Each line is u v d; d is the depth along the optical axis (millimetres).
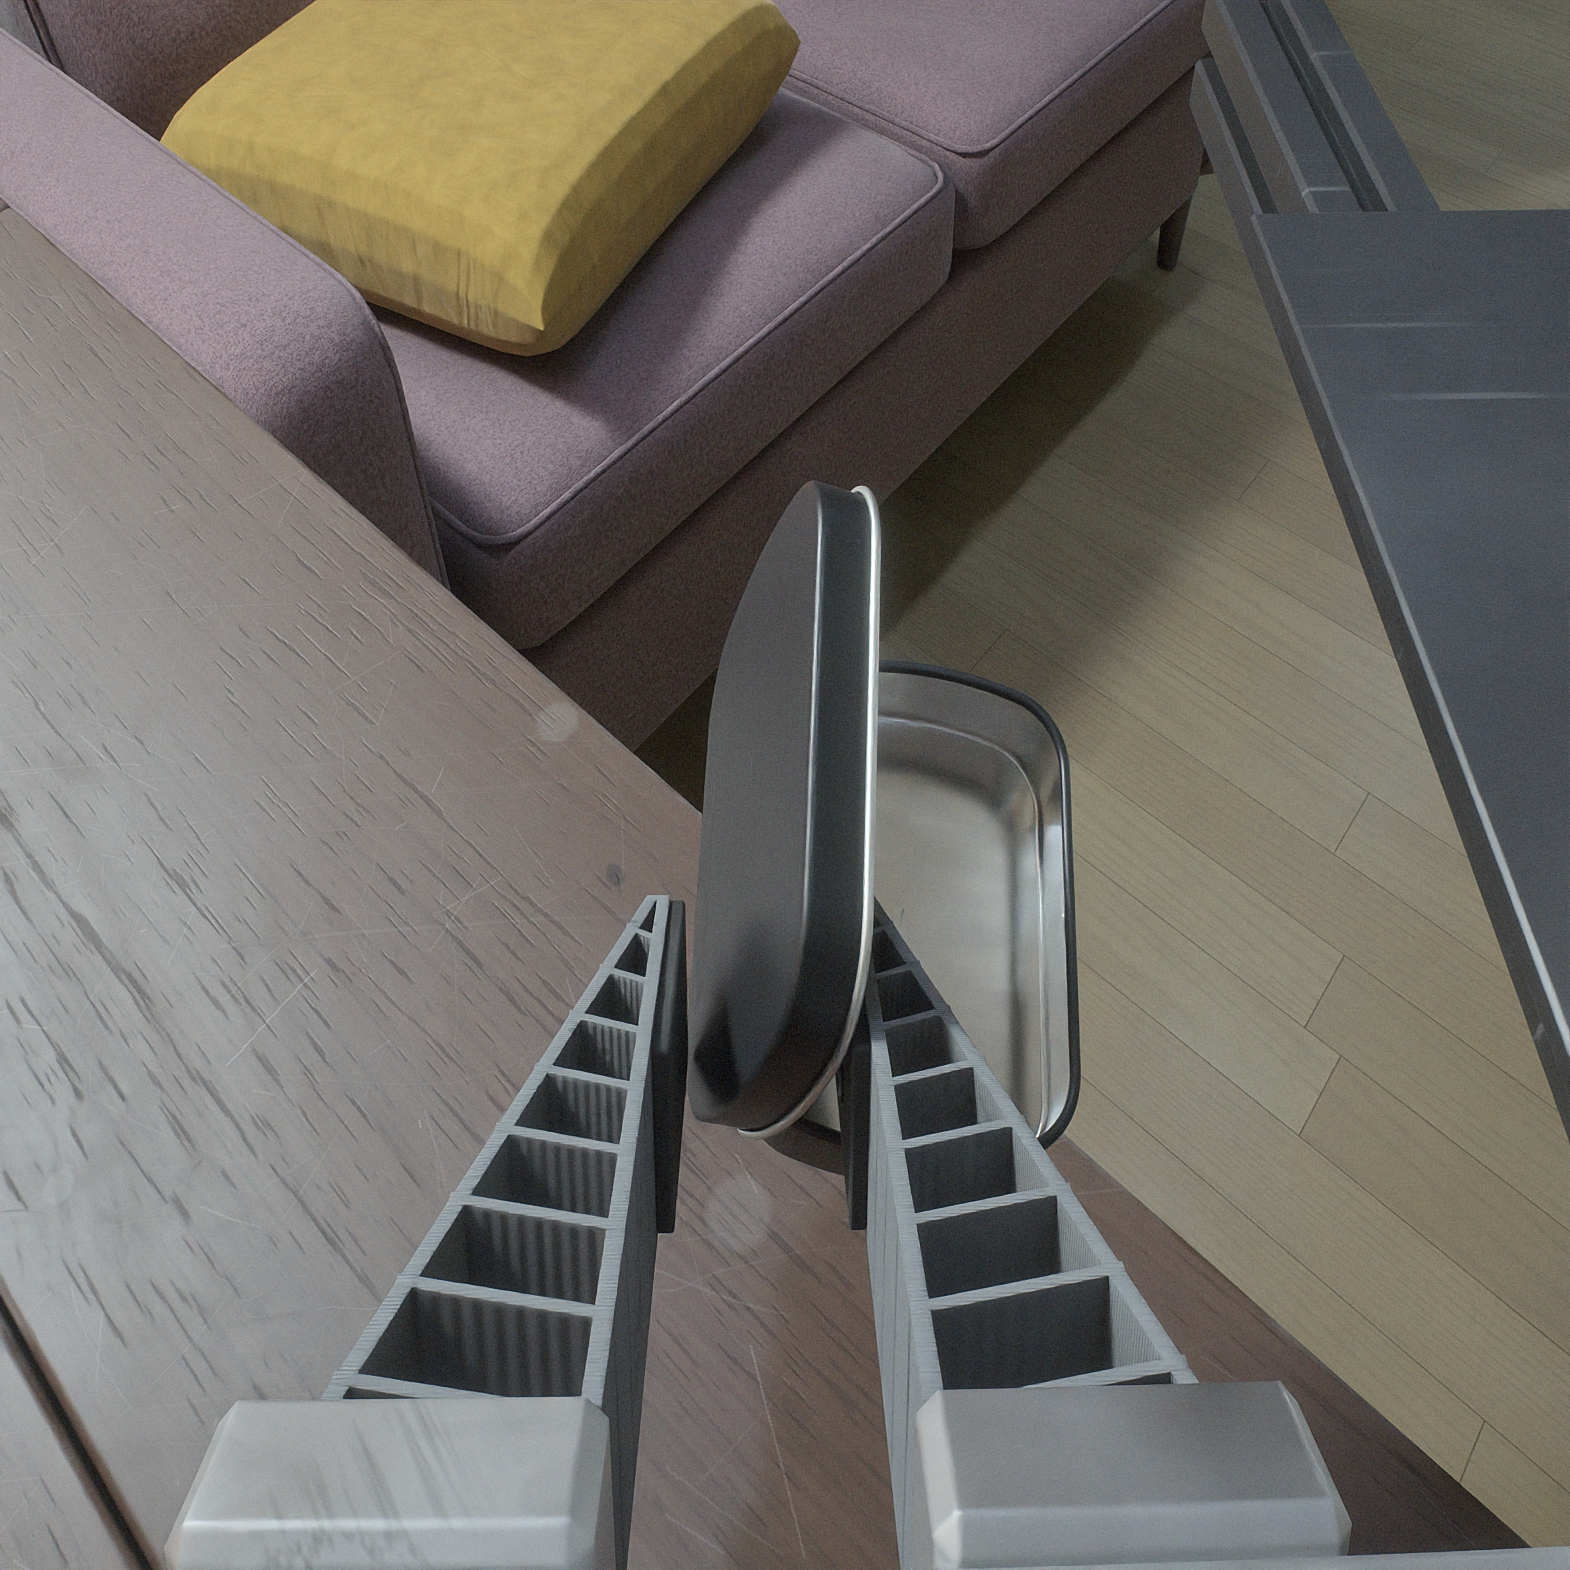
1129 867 1253
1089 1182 256
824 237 1088
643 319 1019
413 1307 104
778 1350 240
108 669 346
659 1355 240
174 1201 260
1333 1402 231
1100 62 1289
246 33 1150
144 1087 275
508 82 986
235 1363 242
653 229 1027
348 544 370
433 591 358
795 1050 138
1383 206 380
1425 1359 987
